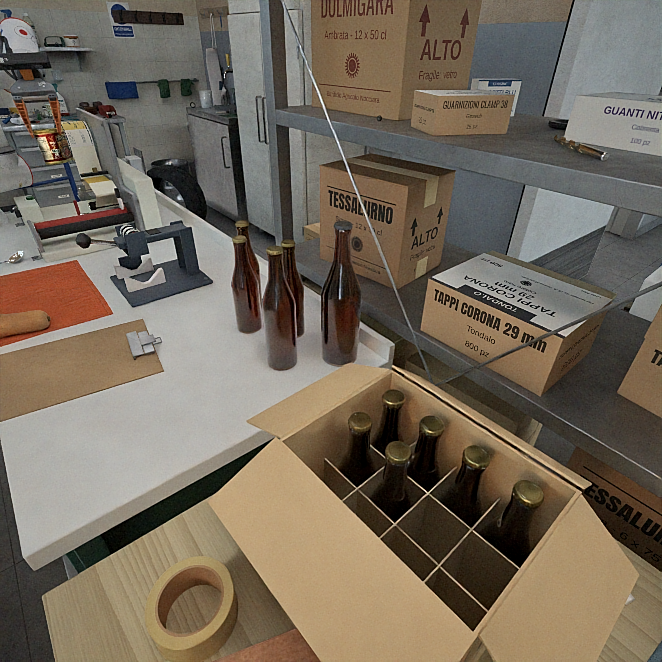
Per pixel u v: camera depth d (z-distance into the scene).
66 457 0.689
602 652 0.518
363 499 0.521
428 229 1.003
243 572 0.591
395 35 0.785
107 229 1.447
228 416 0.769
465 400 0.931
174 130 4.833
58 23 3.826
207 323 1.024
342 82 0.926
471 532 0.483
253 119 3.229
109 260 1.312
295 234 3.329
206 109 3.954
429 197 0.947
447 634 0.324
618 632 0.536
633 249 3.724
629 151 0.623
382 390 0.593
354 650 0.332
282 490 0.435
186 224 1.581
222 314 1.059
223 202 4.119
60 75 3.954
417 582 0.351
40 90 1.116
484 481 0.530
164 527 0.644
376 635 0.335
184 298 1.123
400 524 0.497
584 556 0.396
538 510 0.481
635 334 0.865
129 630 0.531
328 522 0.402
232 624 0.527
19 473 0.663
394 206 0.915
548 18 2.001
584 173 0.519
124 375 0.856
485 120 0.714
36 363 0.884
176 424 0.752
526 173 0.575
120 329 0.993
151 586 0.574
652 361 0.654
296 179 3.058
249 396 0.814
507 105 0.709
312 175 3.040
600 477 0.768
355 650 0.332
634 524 0.750
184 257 1.176
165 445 0.712
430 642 0.323
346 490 0.547
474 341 0.770
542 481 0.461
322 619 0.351
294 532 0.403
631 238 3.906
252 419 0.554
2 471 1.725
